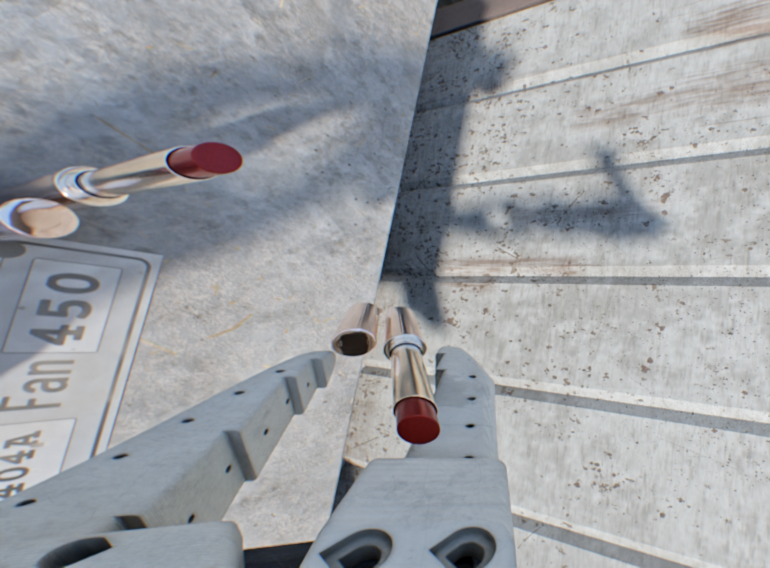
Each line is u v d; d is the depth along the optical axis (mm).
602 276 611
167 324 137
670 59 625
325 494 189
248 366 159
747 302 510
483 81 788
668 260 563
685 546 486
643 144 616
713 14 609
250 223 158
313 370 98
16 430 111
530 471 588
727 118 568
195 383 145
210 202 146
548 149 690
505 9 794
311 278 179
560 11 739
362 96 196
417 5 223
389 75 209
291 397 90
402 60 216
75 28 117
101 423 125
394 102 212
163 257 136
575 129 674
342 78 187
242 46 153
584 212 635
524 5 775
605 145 644
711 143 572
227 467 71
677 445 511
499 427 623
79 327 120
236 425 71
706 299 532
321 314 183
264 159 161
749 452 477
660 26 644
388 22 207
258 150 159
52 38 114
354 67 192
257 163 159
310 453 182
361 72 195
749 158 544
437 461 55
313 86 176
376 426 729
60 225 86
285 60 166
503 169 723
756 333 499
